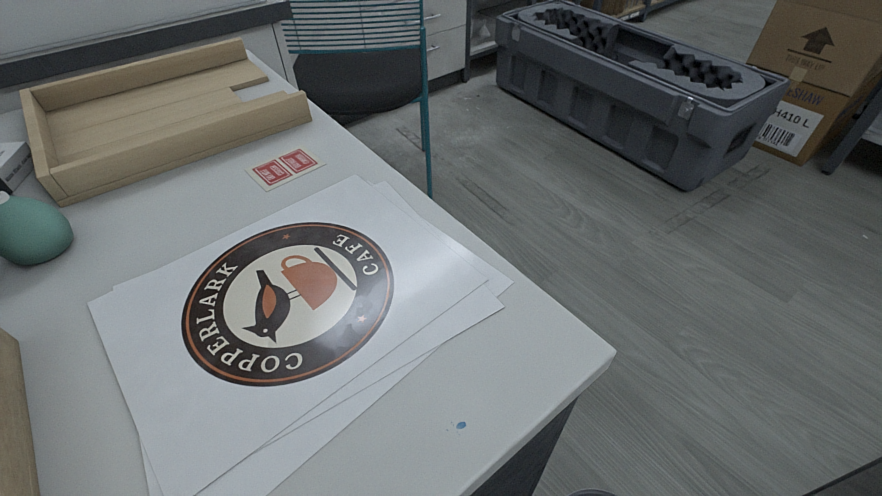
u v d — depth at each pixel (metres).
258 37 0.845
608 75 1.837
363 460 0.290
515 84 2.403
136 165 0.493
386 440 0.299
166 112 0.596
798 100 1.858
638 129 1.859
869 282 1.498
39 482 0.282
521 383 0.327
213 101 0.617
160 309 0.375
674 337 1.351
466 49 2.412
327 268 0.406
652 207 1.778
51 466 0.289
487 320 0.367
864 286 1.486
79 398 0.321
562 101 2.140
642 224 1.708
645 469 1.087
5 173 0.483
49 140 0.530
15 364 0.333
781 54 1.830
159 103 0.614
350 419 0.309
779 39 1.811
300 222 0.451
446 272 0.402
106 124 0.575
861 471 0.365
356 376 0.331
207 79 0.666
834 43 1.686
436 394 0.322
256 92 0.654
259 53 0.862
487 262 0.413
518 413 0.312
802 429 1.153
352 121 2.256
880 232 1.668
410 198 0.479
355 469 0.286
